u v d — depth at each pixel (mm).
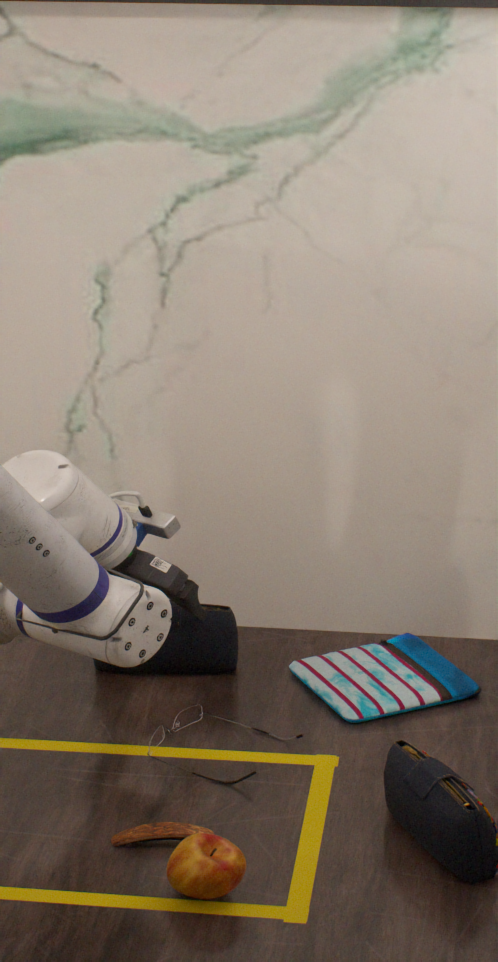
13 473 2175
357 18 2203
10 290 2406
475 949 1928
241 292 2369
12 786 2214
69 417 2474
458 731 2322
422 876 2044
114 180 2325
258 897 2011
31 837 2117
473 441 2418
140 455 2485
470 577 2504
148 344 2415
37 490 2147
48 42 2261
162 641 2090
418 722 2342
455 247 2309
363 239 2319
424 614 2537
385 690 2377
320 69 2234
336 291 2353
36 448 2500
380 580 2522
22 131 2313
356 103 2247
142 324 2404
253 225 2329
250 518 2506
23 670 2470
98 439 2483
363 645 2527
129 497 2515
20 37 2262
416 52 2212
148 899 2009
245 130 2278
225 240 2341
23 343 2436
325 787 2207
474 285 2327
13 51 2271
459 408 2401
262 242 2337
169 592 2297
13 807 2173
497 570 2494
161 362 2424
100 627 2028
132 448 2482
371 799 2184
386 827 2131
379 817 2150
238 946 1935
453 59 2210
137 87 2271
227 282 2365
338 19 2206
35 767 2252
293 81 2245
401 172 2276
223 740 2306
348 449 2445
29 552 1916
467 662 2482
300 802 2179
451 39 2200
